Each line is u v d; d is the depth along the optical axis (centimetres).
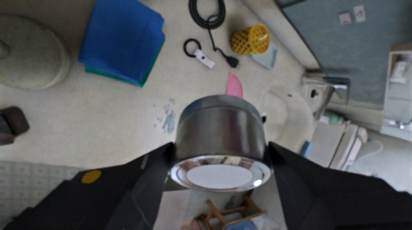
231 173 9.9
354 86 52.8
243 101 11.2
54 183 86.1
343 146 87.3
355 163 111.4
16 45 12.9
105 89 26.1
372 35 27.0
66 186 5.5
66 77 22.3
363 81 46.2
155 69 29.8
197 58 33.6
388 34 24.9
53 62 16.3
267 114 74.3
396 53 15.0
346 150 85.6
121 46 23.4
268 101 71.6
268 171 9.3
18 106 19.8
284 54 48.3
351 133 84.9
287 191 7.0
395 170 92.8
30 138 21.7
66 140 24.8
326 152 95.6
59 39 17.5
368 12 22.8
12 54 12.8
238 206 210.2
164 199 110.2
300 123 76.5
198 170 9.9
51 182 85.0
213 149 8.1
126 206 5.2
